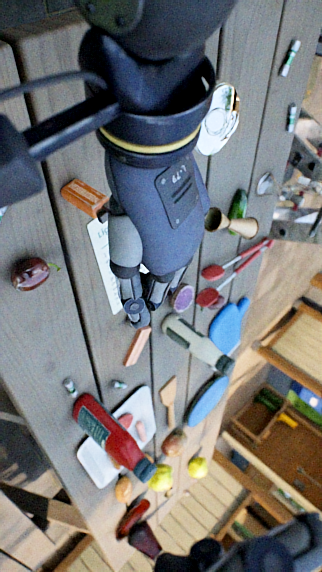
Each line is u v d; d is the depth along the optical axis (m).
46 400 0.685
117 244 0.262
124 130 0.192
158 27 0.146
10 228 0.445
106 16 0.148
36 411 0.680
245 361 4.991
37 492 2.595
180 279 0.329
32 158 0.145
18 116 0.384
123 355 0.808
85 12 0.152
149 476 0.696
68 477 0.927
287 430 6.519
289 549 0.132
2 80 0.356
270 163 0.842
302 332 4.907
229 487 3.734
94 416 0.731
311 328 4.946
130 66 0.164
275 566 0.125
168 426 1.281
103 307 0.664
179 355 1.041
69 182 0.472
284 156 0.874
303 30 0.669
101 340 0.714
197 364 1.191
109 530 1.453
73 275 0.571
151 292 0.310
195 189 0.263
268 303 4.346
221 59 0.558
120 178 0.229
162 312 0.836
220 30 0.534
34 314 0.549
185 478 2.015
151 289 0.305
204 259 0.850
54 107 0.407
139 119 0.185
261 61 0.627
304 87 0.776
